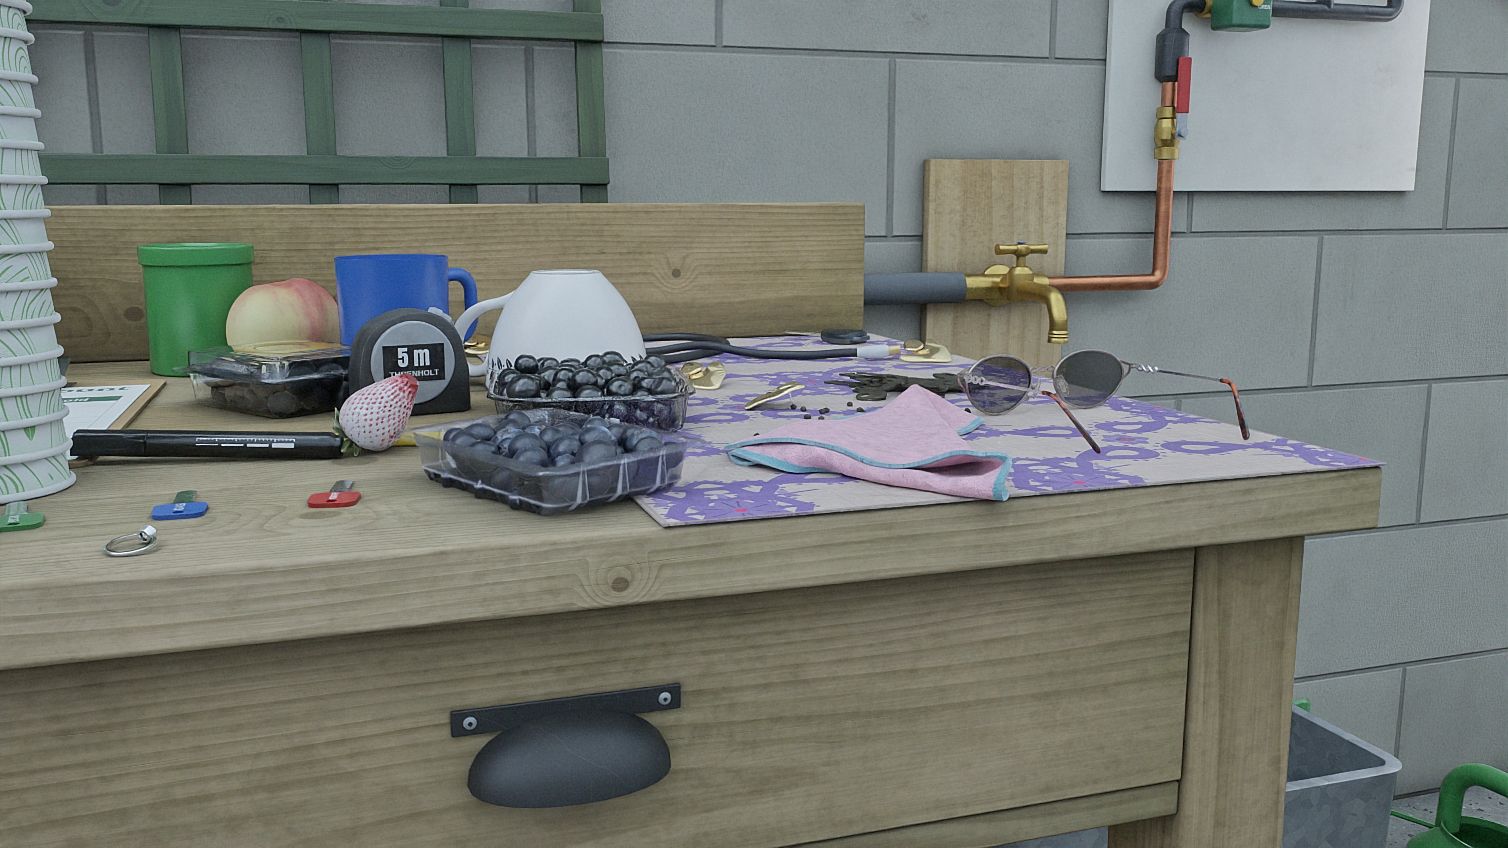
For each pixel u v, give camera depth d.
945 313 1.682
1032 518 0.623
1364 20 1.796
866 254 1.654
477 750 0.579
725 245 1.257
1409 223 1.922
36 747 0.520
